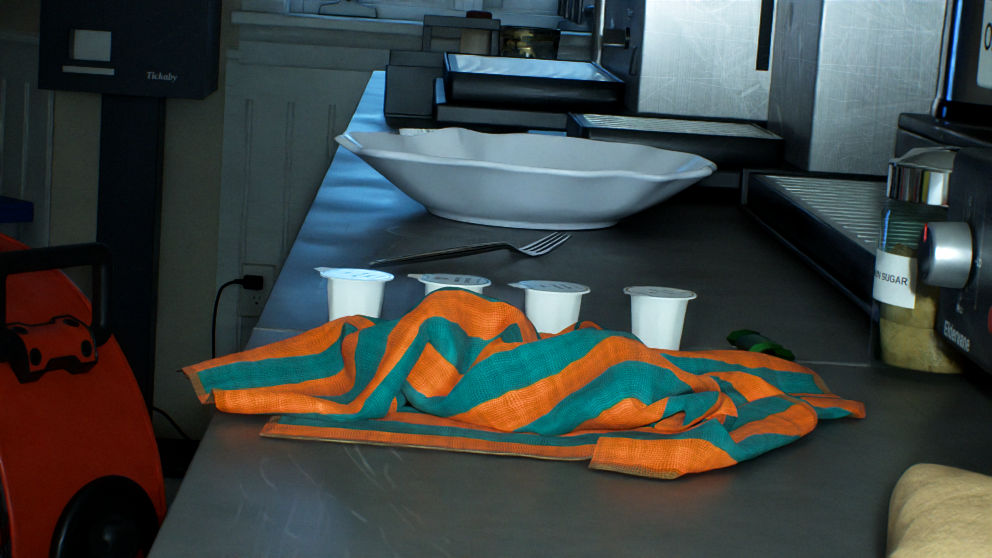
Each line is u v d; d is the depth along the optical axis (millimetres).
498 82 2012
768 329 1147
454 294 869
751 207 1644
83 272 4620
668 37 2001
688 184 1507
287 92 4564
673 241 1493
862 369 1047
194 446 4610
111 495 2263
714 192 1846
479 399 845
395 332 853
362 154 1491
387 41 4537
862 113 1736
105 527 2229
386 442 815
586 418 829
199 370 889
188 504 713
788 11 1875
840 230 1318
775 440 844
